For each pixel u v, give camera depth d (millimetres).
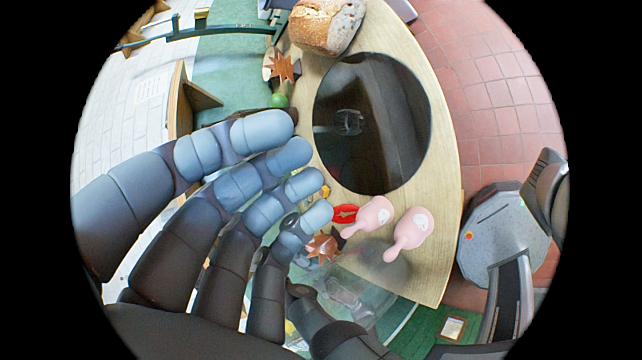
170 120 197
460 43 269
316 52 218
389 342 640
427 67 123
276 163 66
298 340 506
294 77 373
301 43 207
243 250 57
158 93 257
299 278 617
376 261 326
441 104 134
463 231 471
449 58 386
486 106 345
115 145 159
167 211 331
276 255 76
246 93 484
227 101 444
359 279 853
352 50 204
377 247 313
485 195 407
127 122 185
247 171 60
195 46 296
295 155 66
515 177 294
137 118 217
